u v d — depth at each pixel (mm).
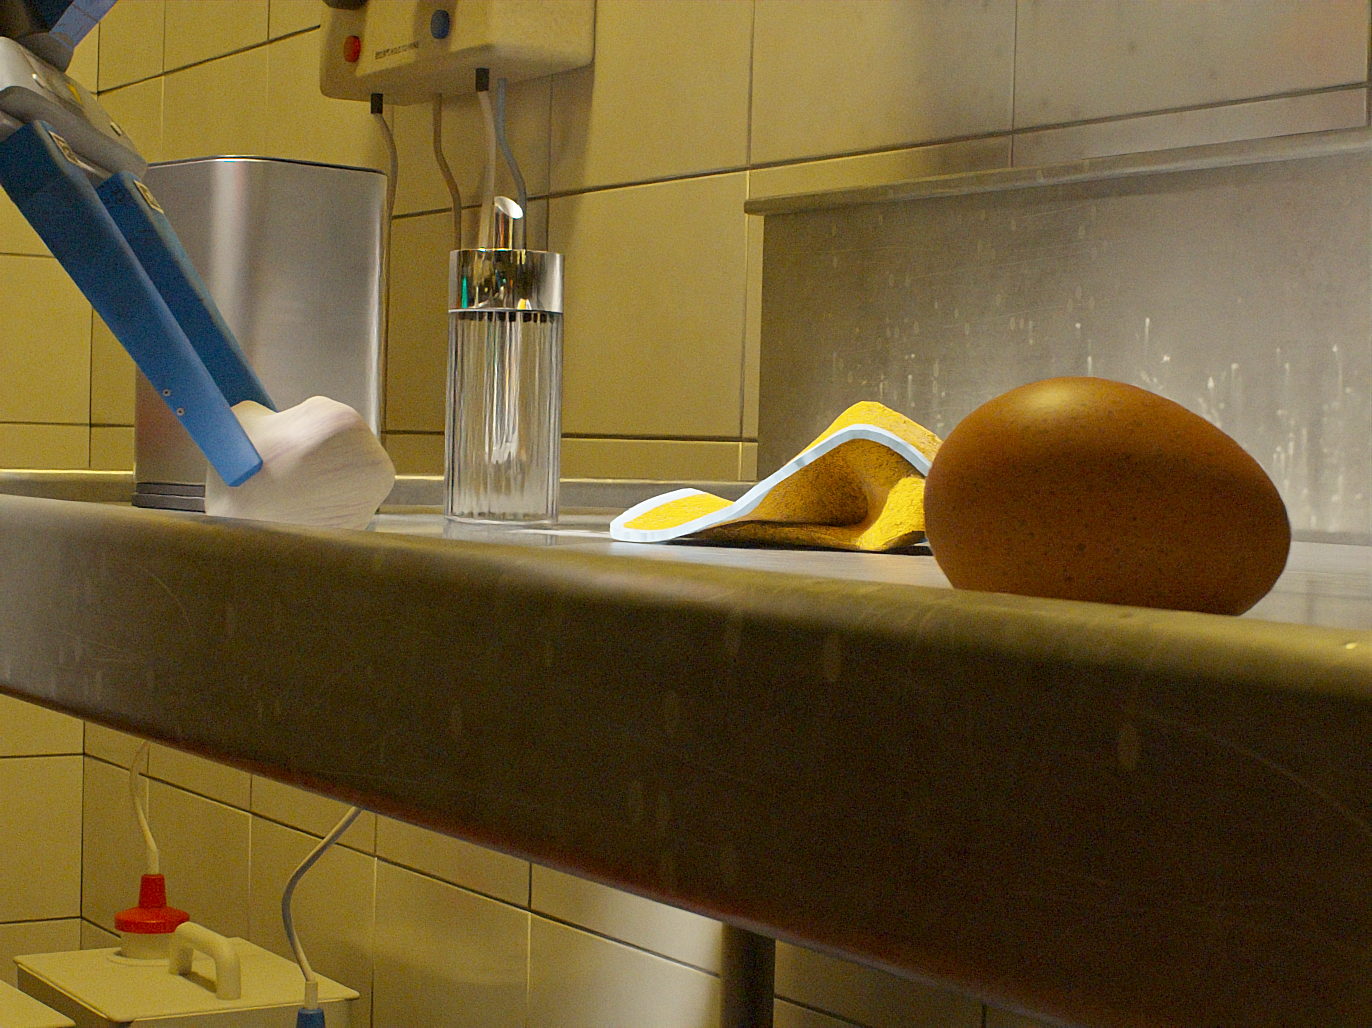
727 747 451
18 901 3062
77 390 3078
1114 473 514
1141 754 361
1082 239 1516
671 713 467
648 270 1997
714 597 458
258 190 1352
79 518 748
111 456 3024
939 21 1688
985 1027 1643
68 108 862
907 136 1717
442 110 2298
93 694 731
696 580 467
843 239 1720
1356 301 1333
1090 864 370
